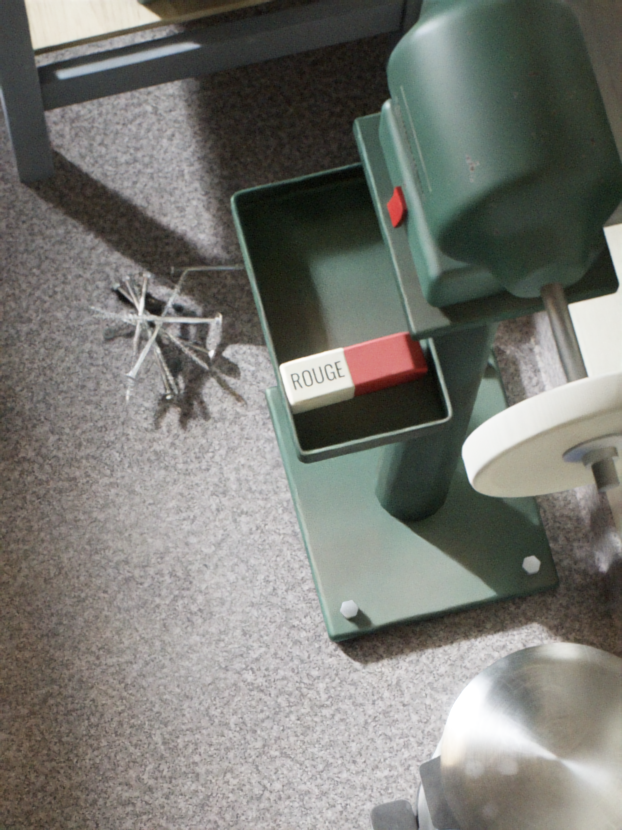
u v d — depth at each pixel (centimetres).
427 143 185.3
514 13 182.9
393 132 197.6
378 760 281.5
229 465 288.1
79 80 273.7
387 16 277.2
